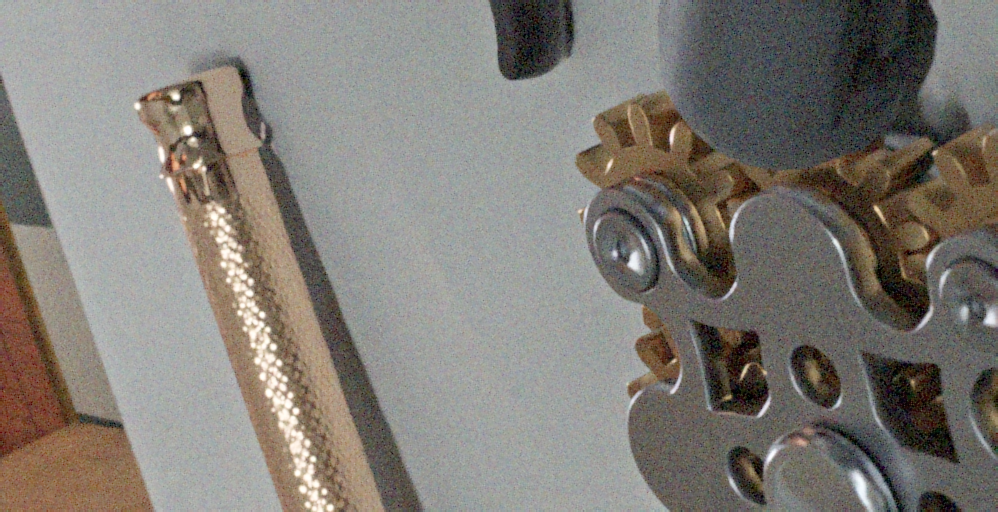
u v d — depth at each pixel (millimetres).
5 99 2288
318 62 248
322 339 260
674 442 197
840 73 105
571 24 214
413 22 232
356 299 261
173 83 254
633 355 226
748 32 104
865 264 174
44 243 2347
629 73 210
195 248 258
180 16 266
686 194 190
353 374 268
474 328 245
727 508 195
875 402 177
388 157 245
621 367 228
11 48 303
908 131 187
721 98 107
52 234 2324
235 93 257
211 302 259
